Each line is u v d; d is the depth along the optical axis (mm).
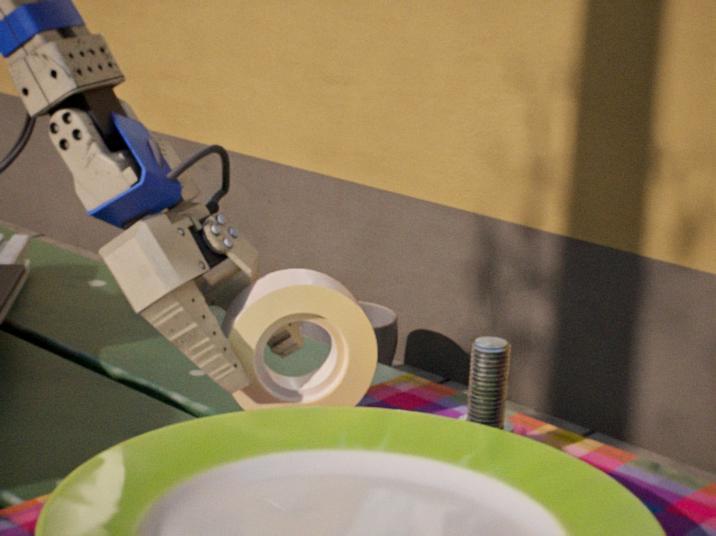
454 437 722
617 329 2655
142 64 3486
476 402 736
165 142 781
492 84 2763
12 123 3909
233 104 3283
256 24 3188
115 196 734
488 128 2787
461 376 2938
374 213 3032
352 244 3091
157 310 734
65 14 762
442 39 2830
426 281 2962
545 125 2693
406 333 3024
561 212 2701
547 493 670
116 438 756
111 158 735
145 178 725
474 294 2878
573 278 2704
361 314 765
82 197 744
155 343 904
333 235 3127
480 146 2808
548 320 2761
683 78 2477
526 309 2794
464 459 704
